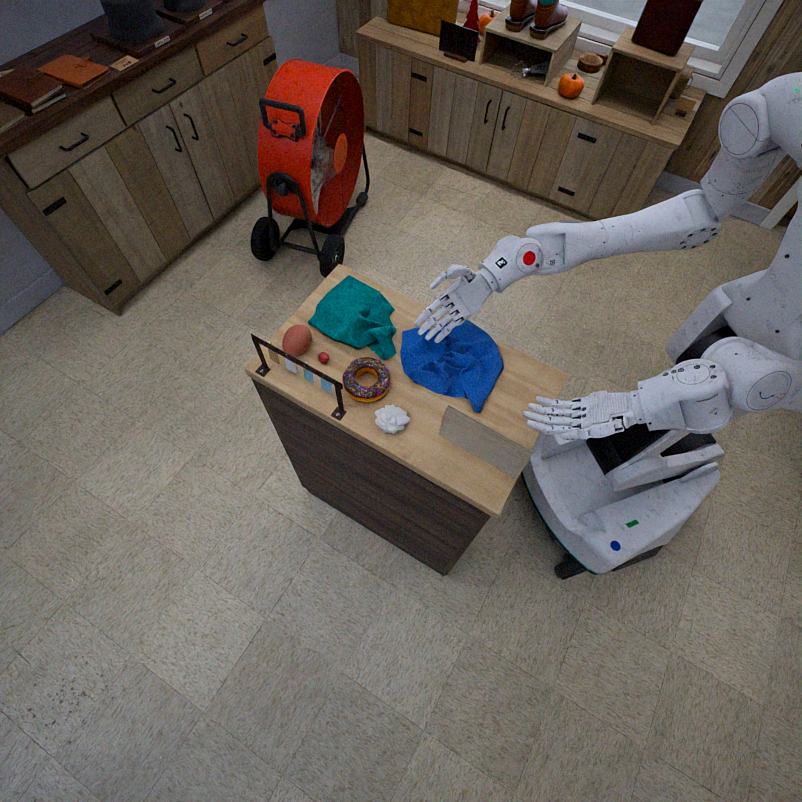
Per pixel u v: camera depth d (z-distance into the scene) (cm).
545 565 173.7
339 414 100.4
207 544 172.8
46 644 155.5
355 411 101.3
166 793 138.4
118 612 160.9
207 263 238.9
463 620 163.8
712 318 92.3
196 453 189.6
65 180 169.9
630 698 154.4
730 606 169.3
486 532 178.7
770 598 171.1
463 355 104.7
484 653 159.1
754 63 219.0
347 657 157.0
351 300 115.1
